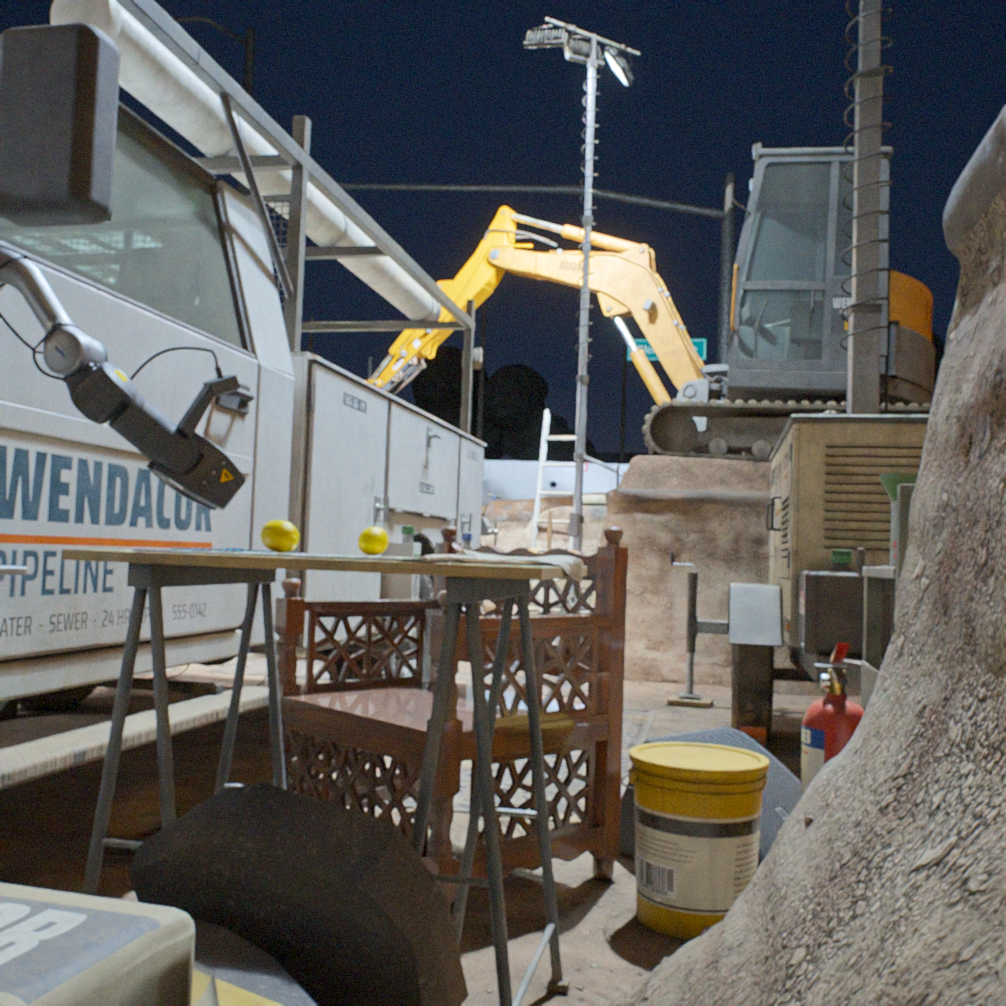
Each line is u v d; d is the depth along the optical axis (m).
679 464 7.514
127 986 0.539
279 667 2.678
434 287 4.857
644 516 7.283
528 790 2.356
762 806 2.633
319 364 3.332
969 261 1.228
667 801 2.187
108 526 2.221
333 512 3.436
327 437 3.367
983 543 0.926
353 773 2.411
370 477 3.793
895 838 0.939
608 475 14.000
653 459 7.592
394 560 1.540
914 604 1.183
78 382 1.440
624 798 2.783
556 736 2.419
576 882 2.527
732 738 2.905
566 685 6.378
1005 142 1.071
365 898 1.304
